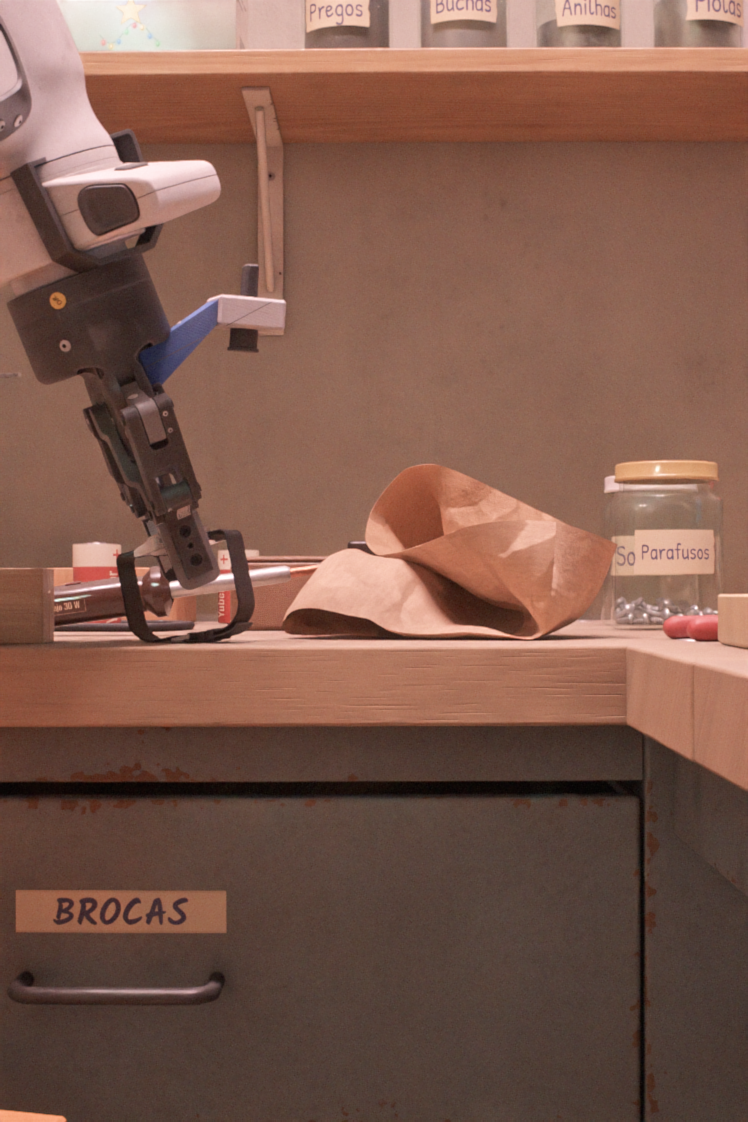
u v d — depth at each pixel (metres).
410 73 1.245
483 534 0.908
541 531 0.894
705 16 1.287
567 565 0.894
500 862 0.851
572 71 1.243
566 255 1.441
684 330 1.439
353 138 1.426
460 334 1.440
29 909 0.852
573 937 0.850
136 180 0.782
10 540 1.441
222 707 0.818
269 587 1.108
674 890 0.849
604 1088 0.849
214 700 0.818
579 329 1.440
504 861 0.851
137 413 0.803
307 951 0.851
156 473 0.846
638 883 0.851
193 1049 0.851
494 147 1.443
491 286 1.441
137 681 0.819
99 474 1.441
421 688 0.817
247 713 0.818
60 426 1.442
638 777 0.855
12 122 0.774
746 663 0.615
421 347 1.441
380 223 1.443
